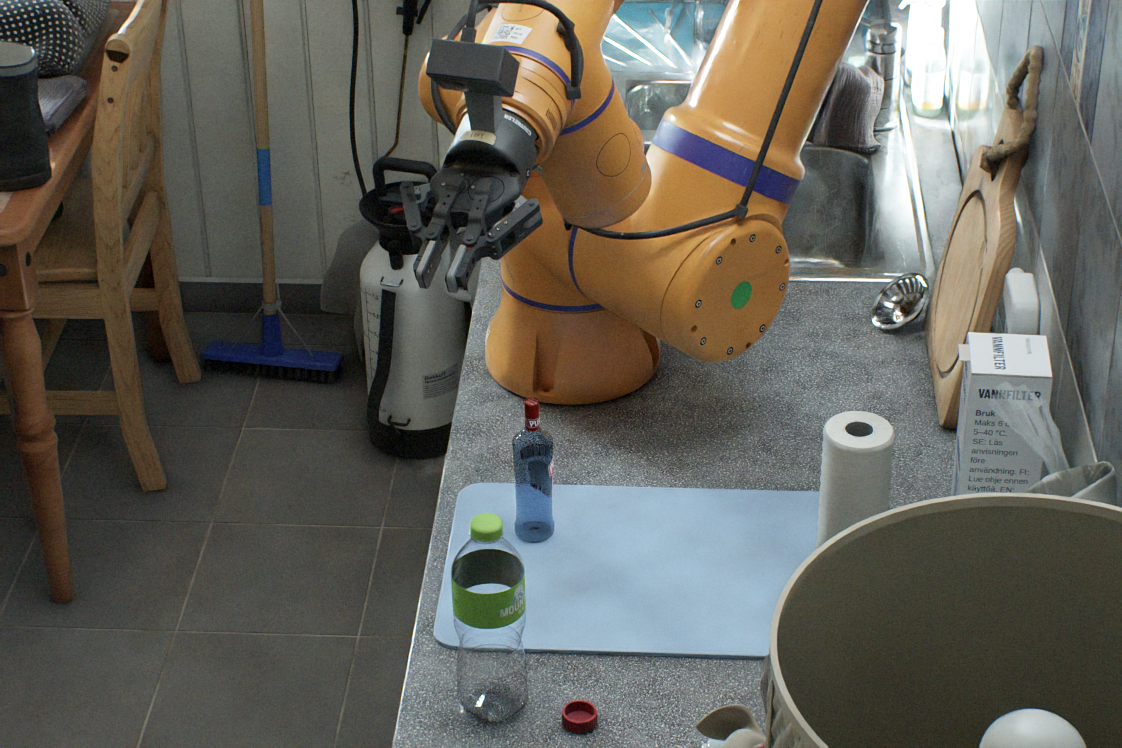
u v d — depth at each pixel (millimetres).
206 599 3624
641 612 2084
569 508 2229
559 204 2114
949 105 3008
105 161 3542
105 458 3981
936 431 2349
